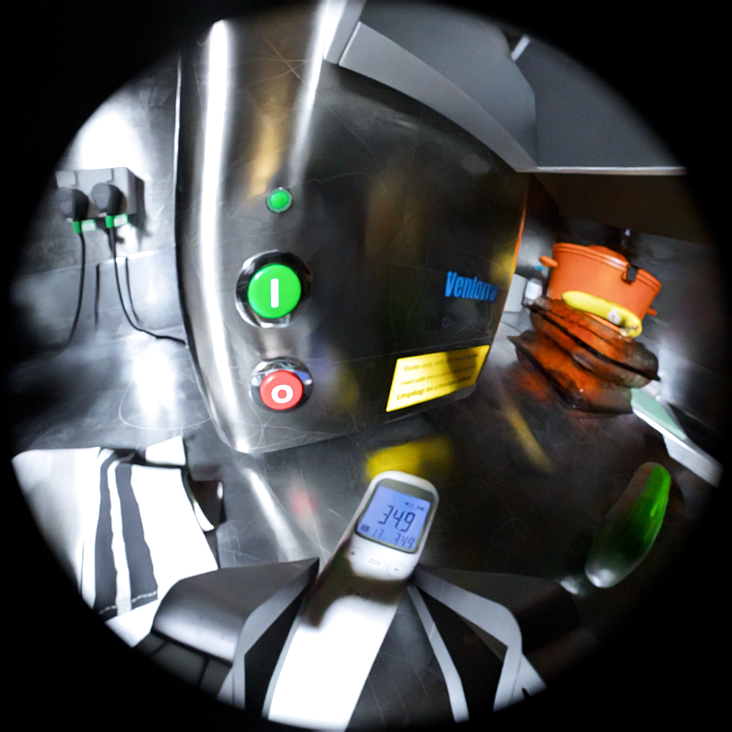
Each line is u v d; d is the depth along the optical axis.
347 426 0.149
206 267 0.067
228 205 0.058
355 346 0.119
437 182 0.087
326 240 0.084
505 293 0.159
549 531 0.095
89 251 0.153
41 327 0.130
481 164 0.088
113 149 0.106
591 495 0.113
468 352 0.170
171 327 0.293
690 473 0.148
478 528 0.109
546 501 0.119
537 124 0.060
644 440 0.166
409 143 0.070
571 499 0.115
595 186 0.446
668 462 0.123
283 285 0.081
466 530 0.108
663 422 0.202
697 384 0.260
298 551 0.090
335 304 0.102
